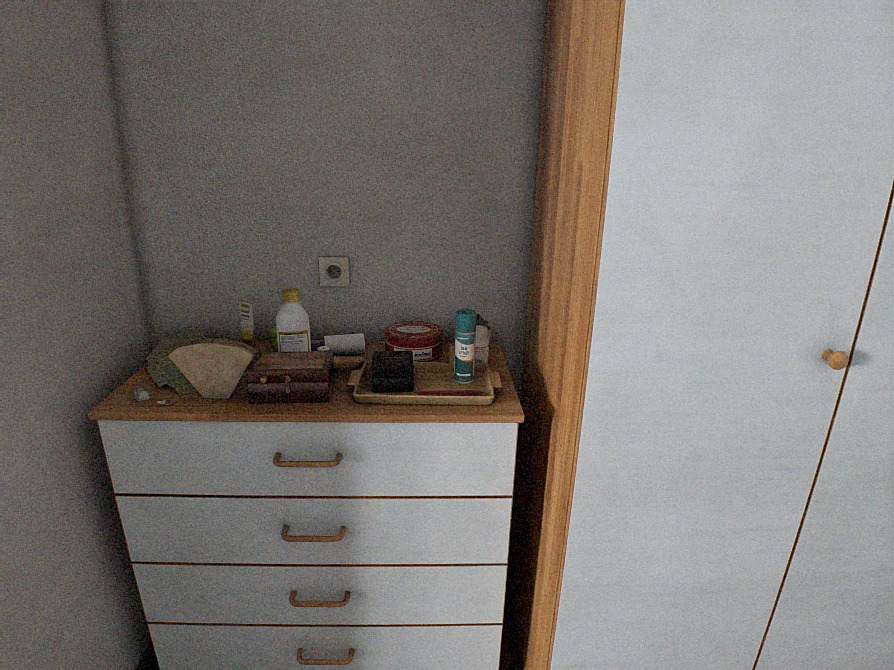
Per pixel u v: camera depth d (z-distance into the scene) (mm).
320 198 1428
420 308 1538
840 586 1167
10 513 983
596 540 1091
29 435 1040
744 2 775
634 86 811
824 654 1240
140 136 1358
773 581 1151
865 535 1120
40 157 1061
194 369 1163
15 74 977
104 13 1258
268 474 1184
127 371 1414
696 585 1144
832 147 849
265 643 1350
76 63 1163
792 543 1117
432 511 1230
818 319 948
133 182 1395
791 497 1077
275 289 1505
